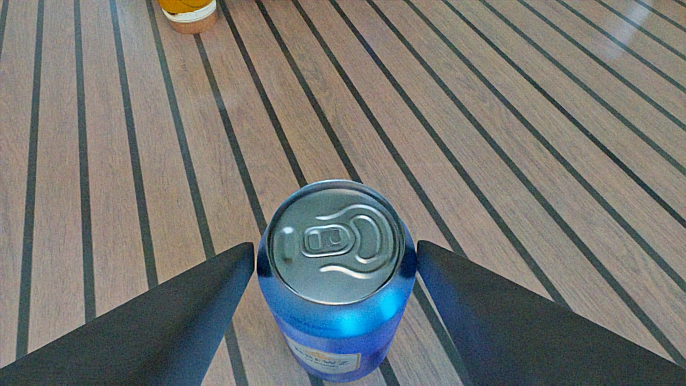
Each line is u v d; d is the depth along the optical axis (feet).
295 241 0.493
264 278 0.491
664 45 1.327
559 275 0.863
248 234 0.937
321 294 0.452
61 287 0.869
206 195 1.005
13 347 0.797
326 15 1.471
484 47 1.340
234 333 0.804
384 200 0.514
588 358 0.237
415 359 0.769
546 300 0.324
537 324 0.281
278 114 1.171
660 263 0.875
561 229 0.929
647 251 0.892
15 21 1.488
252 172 1.046
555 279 0.858
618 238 0.912
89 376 0.223
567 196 0.982
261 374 0.759
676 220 0.937
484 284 0.360
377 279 0.461
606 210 0.957
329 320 0.453
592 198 0.978
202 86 1.251
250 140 1.112
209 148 1.098
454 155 1.066
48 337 0.807
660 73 1.245
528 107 1.168
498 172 1.030
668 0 1.485
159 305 0.320
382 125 1.136
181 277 0.386
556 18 1.431
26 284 0.875
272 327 0.810
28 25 1.470
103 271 0.889
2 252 0.922
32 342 0.802
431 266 0.444
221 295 0.372
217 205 0.987
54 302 0.849
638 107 1.159
